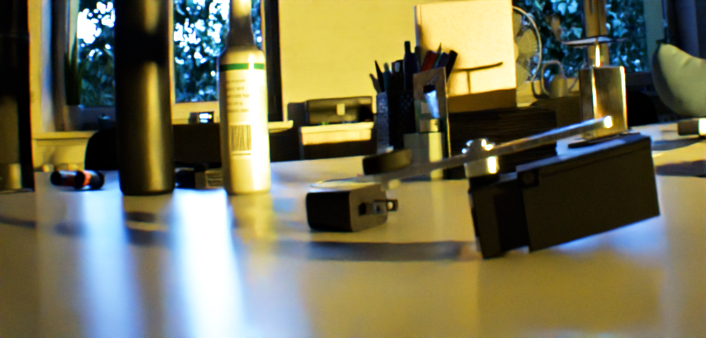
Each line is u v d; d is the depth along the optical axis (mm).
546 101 1761
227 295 218
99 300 200
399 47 3579
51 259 262
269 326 182
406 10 3607
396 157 269
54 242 308
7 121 665
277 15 3648
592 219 251
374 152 3054
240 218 423
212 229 375
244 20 603
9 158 662
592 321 164
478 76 1457
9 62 674
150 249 305
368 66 3523
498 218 258
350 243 318
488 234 258
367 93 3509
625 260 226
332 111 3199
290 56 3413
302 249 307
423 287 223
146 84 593
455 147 725
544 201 254
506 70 1461
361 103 3248
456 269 246
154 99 597
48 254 273
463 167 706
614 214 250
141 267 260
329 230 362
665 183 411
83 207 479
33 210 443
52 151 2996
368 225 361
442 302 202
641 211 248
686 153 800
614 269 216
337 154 3006
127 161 582
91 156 1355
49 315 173
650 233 265
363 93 3503
